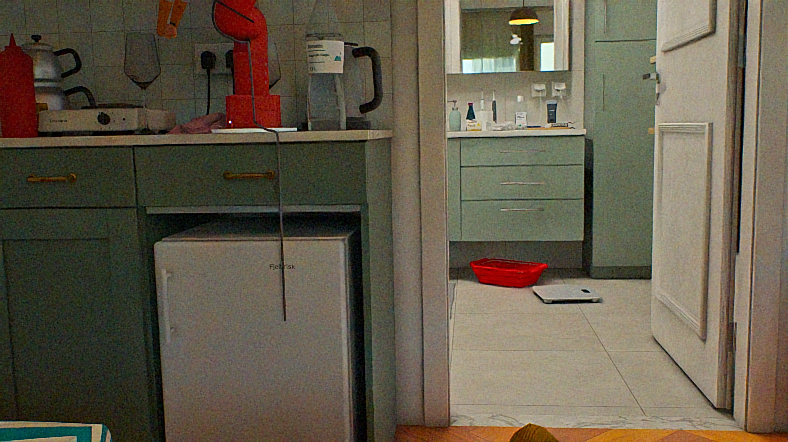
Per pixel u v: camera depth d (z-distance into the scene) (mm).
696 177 2480
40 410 1815
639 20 4117
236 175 1640
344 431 1731
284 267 1695
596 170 4240
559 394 2503
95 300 1765
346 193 1665
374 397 1754
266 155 1673
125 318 1755
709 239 2363
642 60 4141
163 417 1833
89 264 1755
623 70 4158
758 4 2038
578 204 4205
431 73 2123
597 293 3855
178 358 1749
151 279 1772
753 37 2076
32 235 1752
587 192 4468
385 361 1985
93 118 1808
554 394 2504
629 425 2233
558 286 4044
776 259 2093
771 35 2021
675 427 2210
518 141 4195
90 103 2116
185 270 1720
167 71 2201
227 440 1762
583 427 2225
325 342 1708
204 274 1717
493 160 4221
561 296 3805
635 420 2269
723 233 2246
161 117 1959
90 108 1886
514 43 4440
